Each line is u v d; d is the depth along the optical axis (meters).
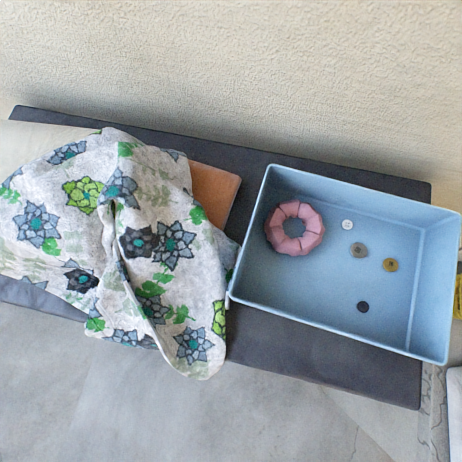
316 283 0.387
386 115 0.343
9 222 0.334
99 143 0.358
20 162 0.376
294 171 0.362
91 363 1.523
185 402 1.457
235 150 0.450
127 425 1.438
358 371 0.359
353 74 0.300
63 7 0.305
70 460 1.406
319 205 0.417
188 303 0.363
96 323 0.363
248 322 0.379
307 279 0.389
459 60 0.261
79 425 1.446
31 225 0.332
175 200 0.337
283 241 0.379
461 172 0.414
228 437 1.409
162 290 0.351
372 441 1.386
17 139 0.387
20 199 0.340
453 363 0.698
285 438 1.400
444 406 0.674
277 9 0.254
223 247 0.374
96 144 0.358
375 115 0.347
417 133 0.360
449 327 0.305
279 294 0.385
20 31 0.353
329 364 0.362
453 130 0.342
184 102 0.410
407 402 0.348
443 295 0.326
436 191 0.477
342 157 0.448
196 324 0.364
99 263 0.350
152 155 0.347
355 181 0.429
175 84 0.378
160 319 0.360
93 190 0.342
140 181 0.311
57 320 1.590
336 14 0.247
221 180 0.407
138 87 0.401
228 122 0.431
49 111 0.484
